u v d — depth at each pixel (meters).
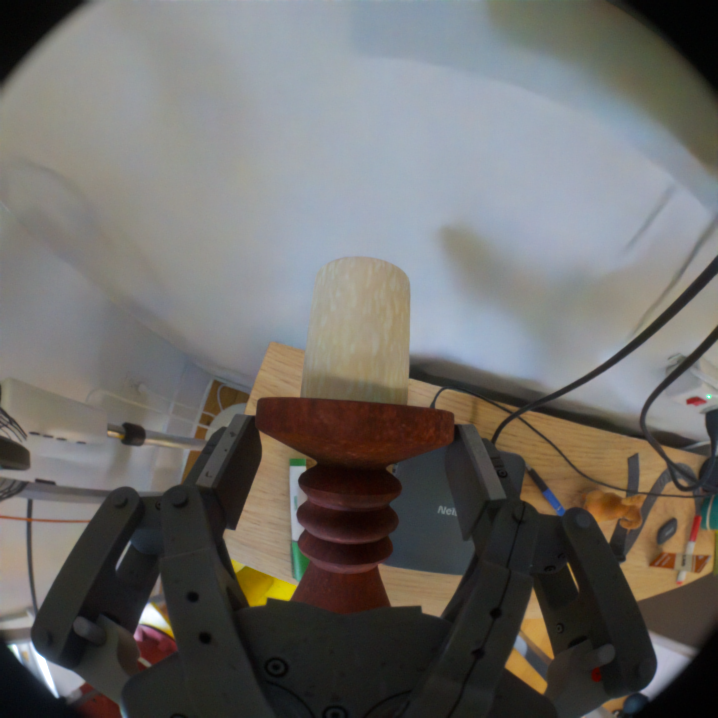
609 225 0.106
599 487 0.268
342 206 0.168
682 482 0.246
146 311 0.574
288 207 0.180
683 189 0.058
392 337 0.098
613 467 0.274
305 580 0.087
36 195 0.179
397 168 0.130
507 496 0.073
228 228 0.217
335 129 0.115
